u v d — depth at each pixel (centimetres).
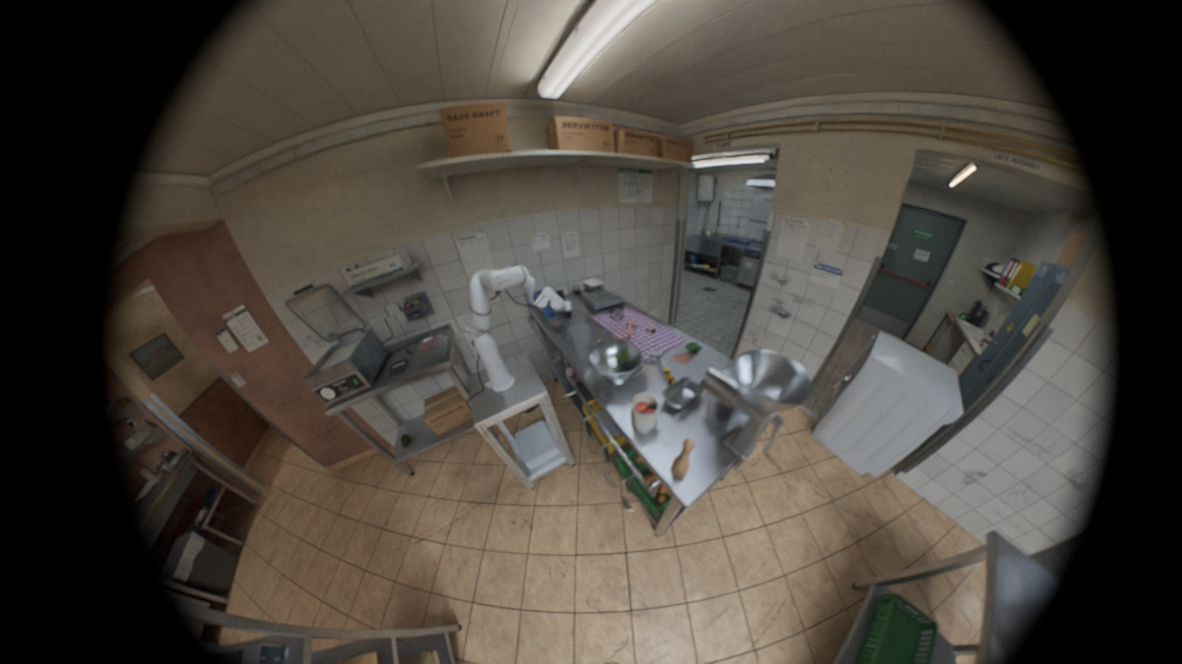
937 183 118.6
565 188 150.2
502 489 137.5
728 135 134.2
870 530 83.3
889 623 32.9
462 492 133.9
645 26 50.6
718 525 111.3
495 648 62.6
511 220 141.9
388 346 129.6
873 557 70.8
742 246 387.0
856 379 110.5
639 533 113.2
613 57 71.3
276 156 43.4
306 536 81.1
